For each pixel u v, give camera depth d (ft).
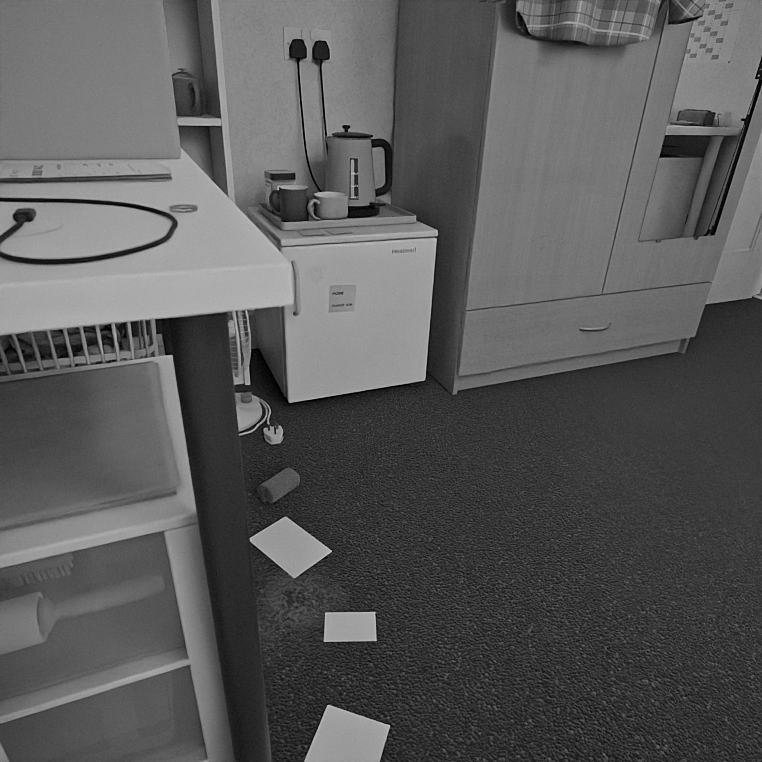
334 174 5.233
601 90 4.756
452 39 4.759
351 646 3.098
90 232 1.151
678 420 5.423
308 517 4.019
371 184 5.340
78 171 1.798
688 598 3.478
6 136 2.072
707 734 2.732
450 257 5.348
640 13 4.252
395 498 4.239
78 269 0.923
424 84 5.308
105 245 1.063
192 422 1.182
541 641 3.168
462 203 5.005
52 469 1.638
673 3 4.410
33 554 1.385
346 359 5.303
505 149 4.658
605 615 3.342
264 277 0.994
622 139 5.058
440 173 5.283
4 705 1.602
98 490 1.561
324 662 3.006
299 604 3.339
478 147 4.645
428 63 5.182
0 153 2.087
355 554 3.714
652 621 3.315
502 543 3.851
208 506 1.285
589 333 6.001
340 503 4.167
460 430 5.129
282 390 5.459
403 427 5.142
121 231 1.167
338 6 5.393
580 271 5.565
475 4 4.390
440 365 5.882
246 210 5.908
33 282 0.861
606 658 3.085
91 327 4.253
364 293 5.064
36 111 2.069
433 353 5.992
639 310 6.139
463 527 3.980
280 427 4.907
